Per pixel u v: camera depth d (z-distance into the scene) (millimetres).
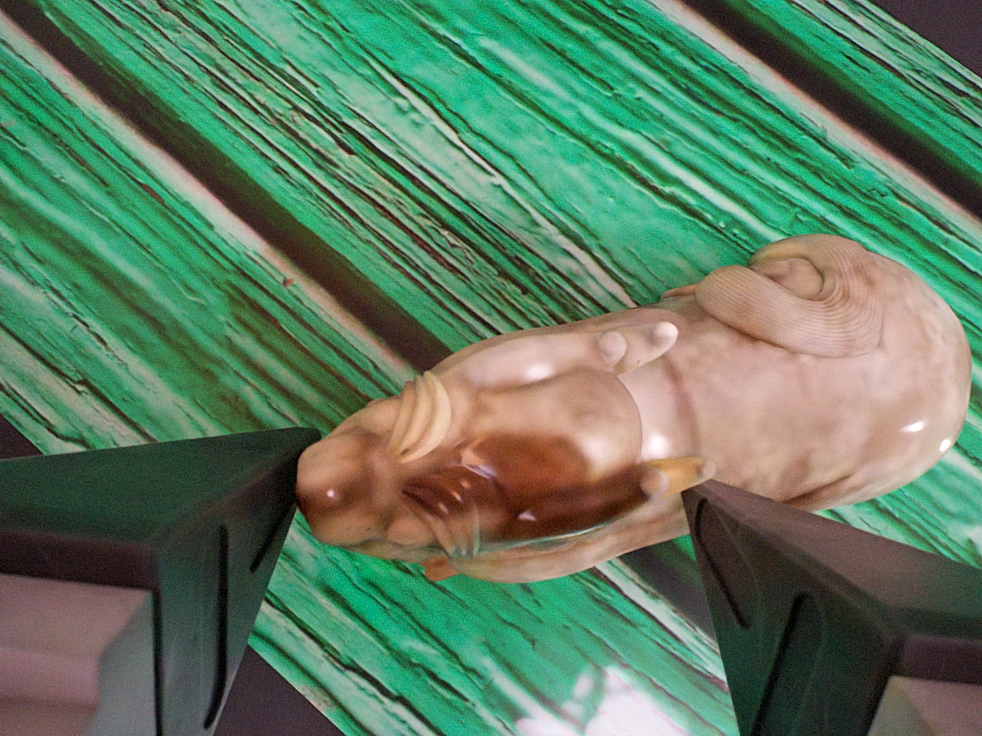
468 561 129
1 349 181
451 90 190
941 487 170
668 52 190
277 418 177
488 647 167
